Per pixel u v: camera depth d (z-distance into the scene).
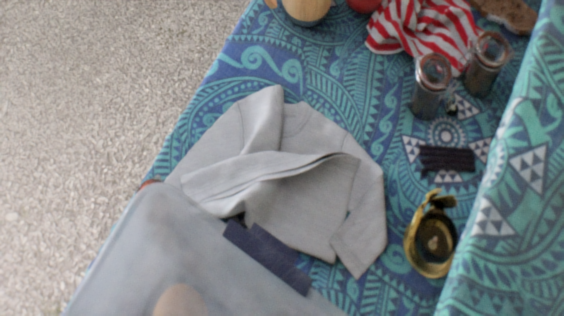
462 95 1.110
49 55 2.199
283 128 1.090
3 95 2.129
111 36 2.226
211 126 1.099
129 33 2.229
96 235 1.886
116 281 0.979
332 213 1.012
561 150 0.669
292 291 0.962
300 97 1.120
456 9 1.157
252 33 1.190
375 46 1.153
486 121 1.084
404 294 0.954
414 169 1.048
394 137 1.076
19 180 1.980
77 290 0.977
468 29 1.150
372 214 1.004
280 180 1.035
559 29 0.741
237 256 0.991
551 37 0.737
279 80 1.138
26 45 2.222
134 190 1.949
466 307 0.598
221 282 0.972
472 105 1.099
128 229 1.017
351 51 1.161
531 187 0.652
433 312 0.939
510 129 0.687
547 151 0.670
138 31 2.232
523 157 0.668
